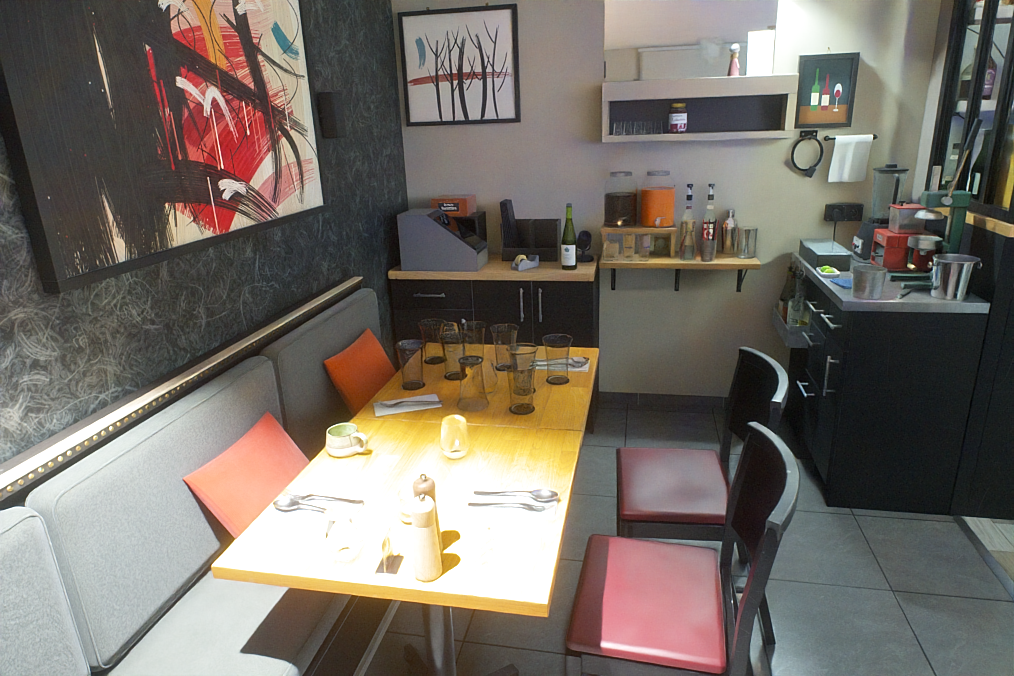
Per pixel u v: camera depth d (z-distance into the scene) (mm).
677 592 1622
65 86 1443
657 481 2114
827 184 3209
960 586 2252
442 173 3574
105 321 1612
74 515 1334
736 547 2502
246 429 1917
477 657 2036
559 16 3210
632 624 1517
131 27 1623
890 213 2881
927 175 2967
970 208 2575
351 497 1553
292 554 1360
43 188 1385
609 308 3627
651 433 3421
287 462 1894
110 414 1561
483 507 1493
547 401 2047
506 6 3211
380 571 1293
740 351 2180
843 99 3059
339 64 2801
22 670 1227
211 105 1933
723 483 2086
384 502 1535
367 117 3099
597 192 3441
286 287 2434
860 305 2453
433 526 1241
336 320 2472
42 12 1382
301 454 1986
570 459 1696
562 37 3237
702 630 1495
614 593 1611
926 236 2610
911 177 3126
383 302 3356
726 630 1559
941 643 2017
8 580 1195
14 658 1210
